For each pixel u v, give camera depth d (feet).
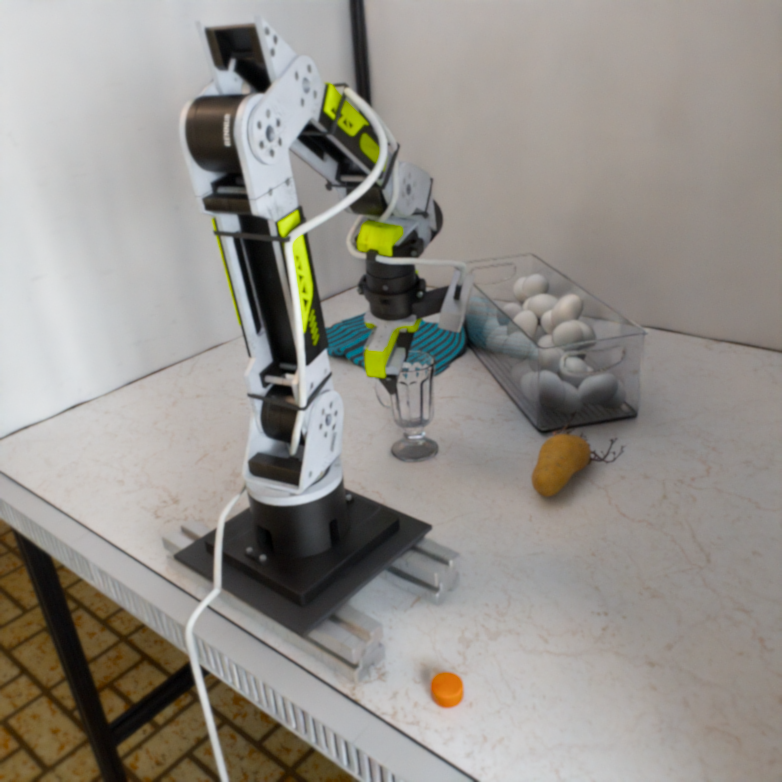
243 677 2.245
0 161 3.328
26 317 3.571
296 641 2.231
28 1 3.253
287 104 1.872
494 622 2.284
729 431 3.195
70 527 2.912
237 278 2.092
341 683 2.112
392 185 2.473
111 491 3.109
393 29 4.613
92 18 3.480
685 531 2.612
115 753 4.433
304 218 2.016
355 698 2.062
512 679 2.083
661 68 3.712
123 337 4.003
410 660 2.171
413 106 4.739
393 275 2.700
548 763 1.842
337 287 5.211
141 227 3.928
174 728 5.261
